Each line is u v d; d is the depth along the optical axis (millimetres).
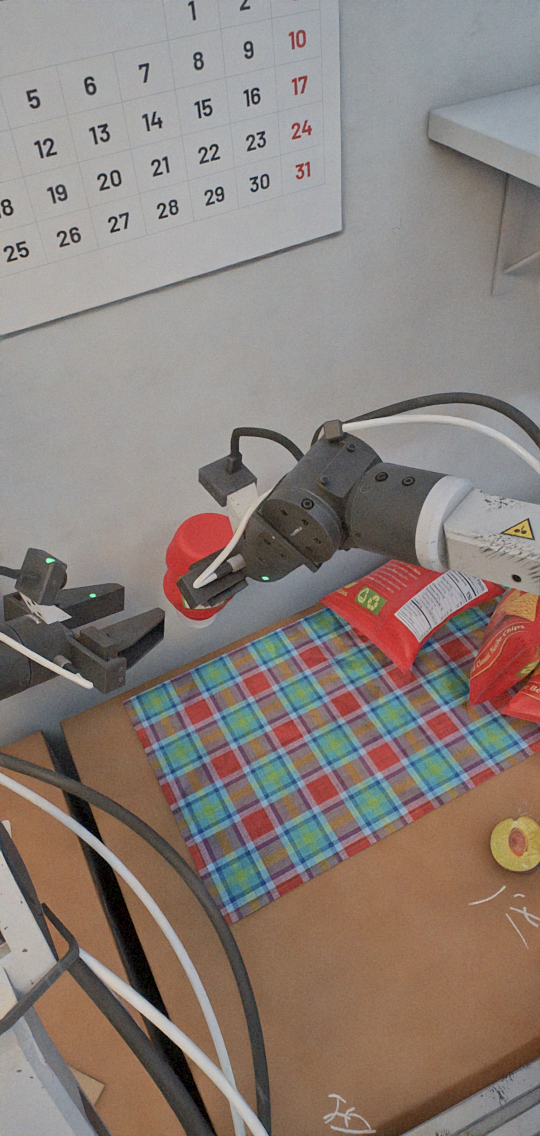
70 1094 316
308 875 723
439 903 697
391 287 724
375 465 477
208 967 676
